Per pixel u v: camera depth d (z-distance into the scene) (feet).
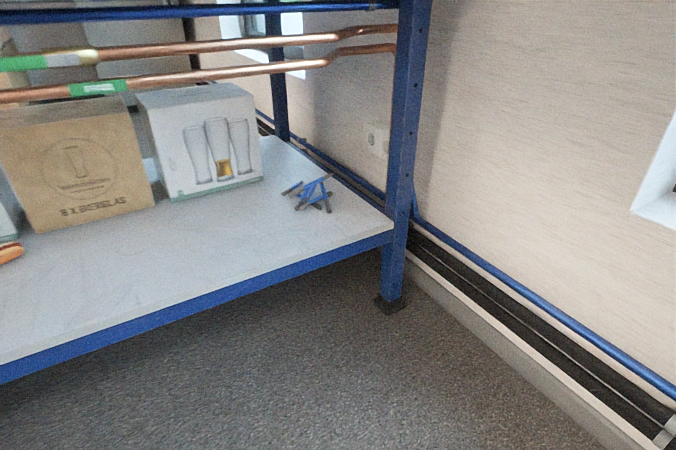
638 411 2.244
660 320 2.094
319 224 3.090
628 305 2.218
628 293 2.200
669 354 2.102
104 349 3.273
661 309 2.074
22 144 2.681
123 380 3.017
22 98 1.623
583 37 2.038
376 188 4.021
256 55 6.569
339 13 3.873
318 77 4.599
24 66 1.523
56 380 3.019
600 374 2.327
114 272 2.588
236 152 3.510
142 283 2.492
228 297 2.628
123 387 2.964
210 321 3.539
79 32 9.268
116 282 2.501
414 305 3.702
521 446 2.576
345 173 4.417
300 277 4.061
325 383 2.986
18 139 2.657
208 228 3.047
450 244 3.206
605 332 2.382
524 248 2.729
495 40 2.481
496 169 2.750
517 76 2.419
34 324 2.196
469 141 2.891
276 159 4.229
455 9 2.677
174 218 3.178
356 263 4.259
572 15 2.055
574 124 2.200
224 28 7.352
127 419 2.747
